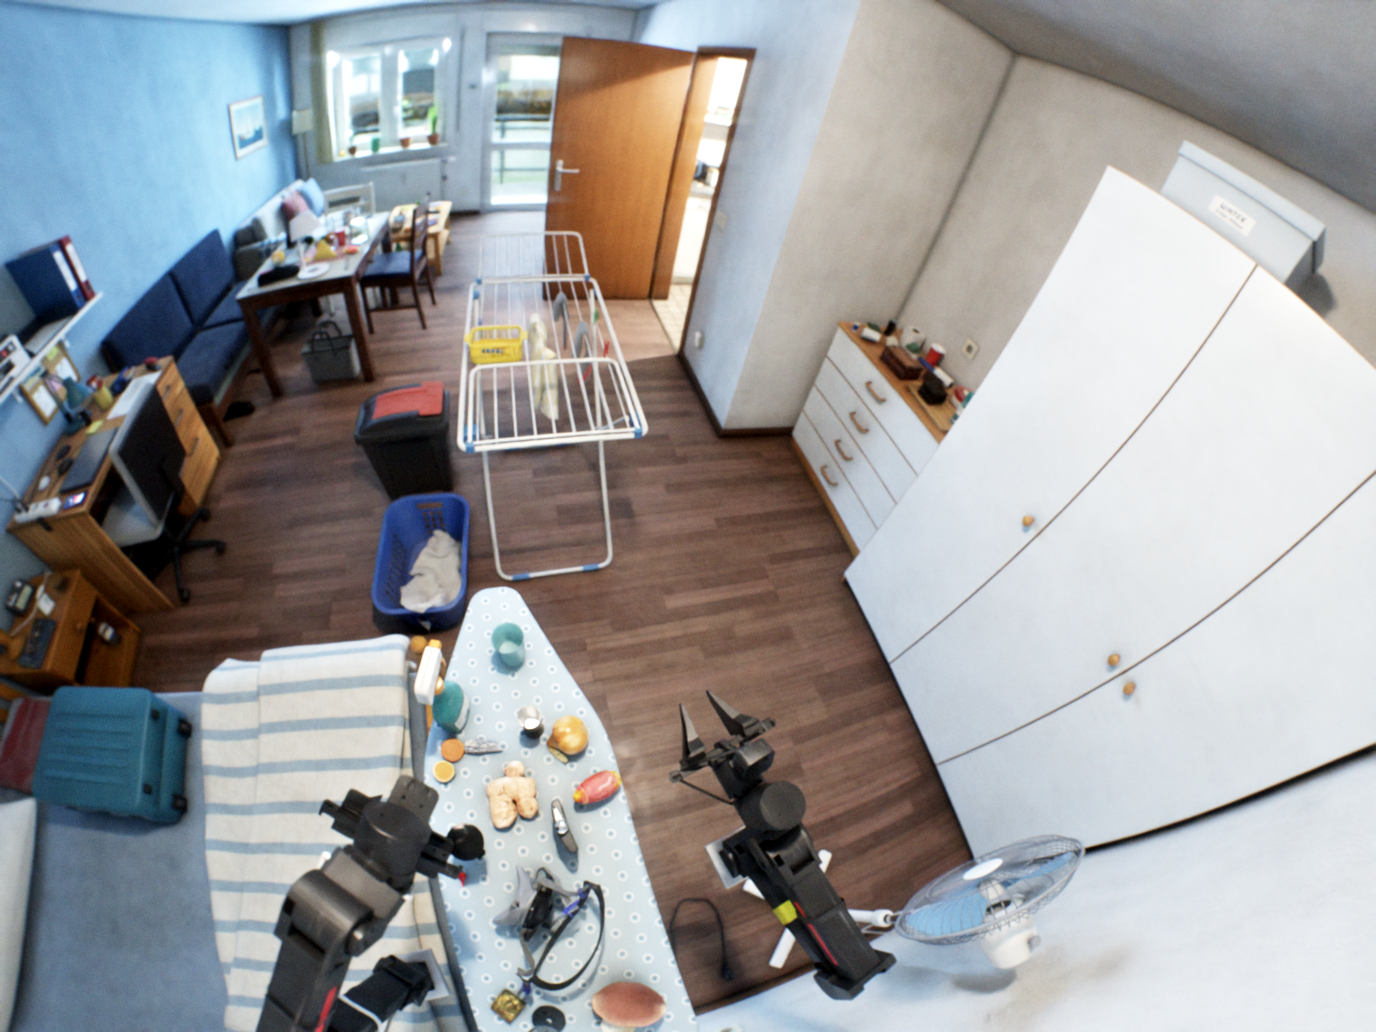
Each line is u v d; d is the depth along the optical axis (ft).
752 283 7.287
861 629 7.243
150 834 2.241
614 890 2.323
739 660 6.551
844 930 1.657
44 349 2.392
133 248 4.269
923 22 3.667
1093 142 3.650
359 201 11.621
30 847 1.381
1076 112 3.651
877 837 5.299
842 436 7.891
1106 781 3.380
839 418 7.924
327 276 6.519
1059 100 3.780
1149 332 2.750
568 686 3.040
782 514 8.384
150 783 2.212
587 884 2.072
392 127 11.299
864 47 3.993
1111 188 2.613
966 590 5.213
